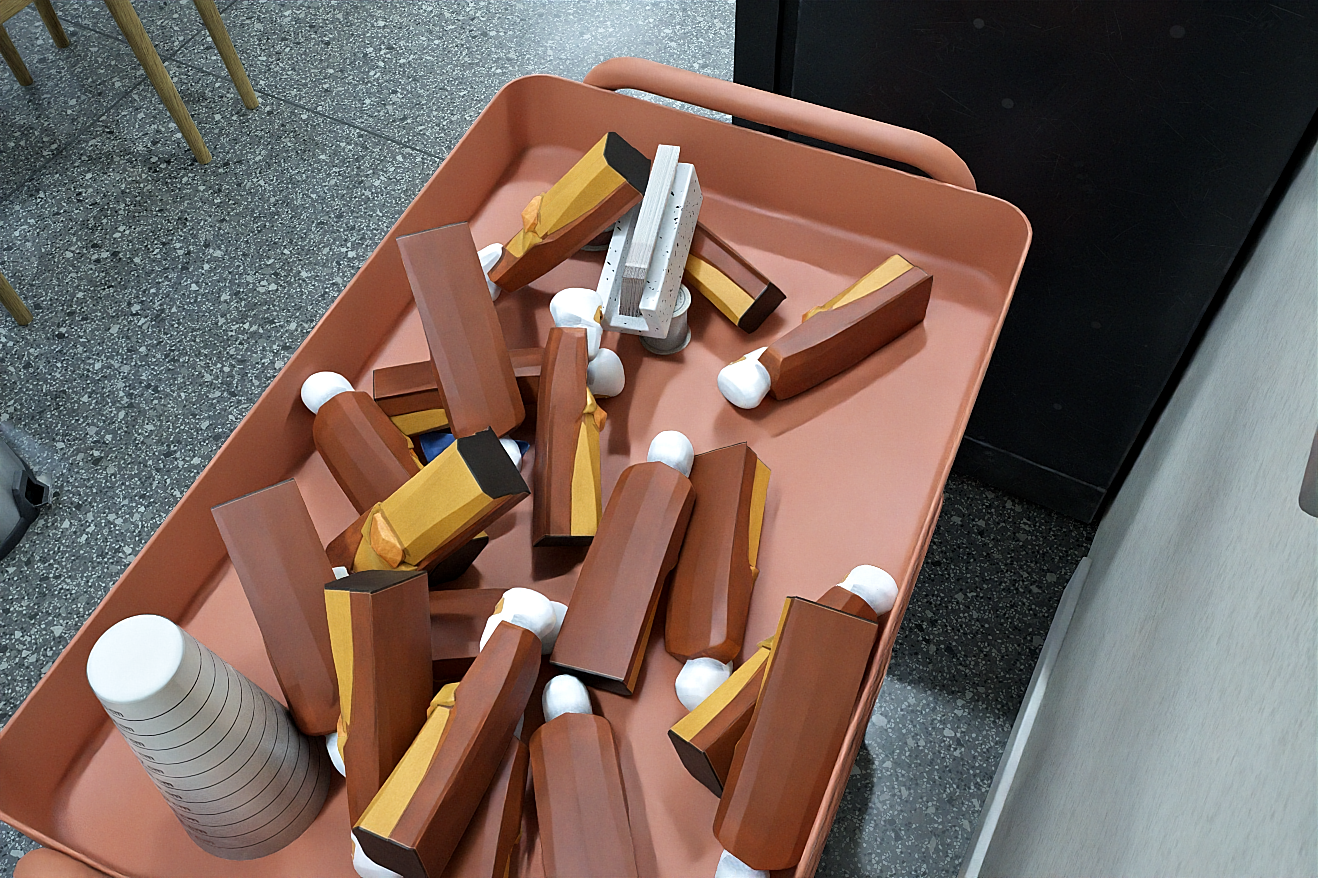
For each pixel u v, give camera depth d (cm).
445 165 77.0
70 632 147.9
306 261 182.8
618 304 72.8
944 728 138.5
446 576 65.7
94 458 162.7
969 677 142.0
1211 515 73.8
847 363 74.1
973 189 75.7
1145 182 108.0
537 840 58.8
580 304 68.1
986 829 123.0
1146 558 95.1
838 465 70.9
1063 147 109.3
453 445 58.6
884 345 75.9
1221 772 47.1
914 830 132.0
